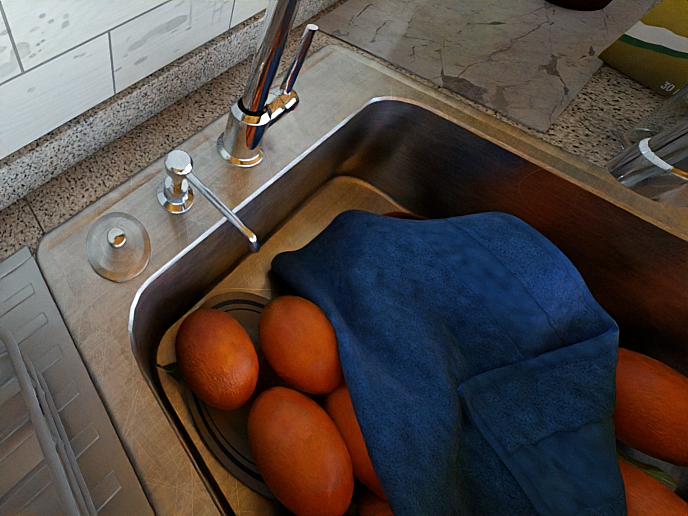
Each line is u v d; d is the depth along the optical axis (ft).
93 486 0.809
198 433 1.223
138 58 1.356
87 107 1.349
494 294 1.039
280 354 1.137
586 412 0.927
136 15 1.217
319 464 0.921
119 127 1.477
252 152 1.295
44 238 1.234
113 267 1.119
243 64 1.753
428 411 0.962
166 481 0.797
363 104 1.476
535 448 0.930
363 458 0.965
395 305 1.173
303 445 0.947
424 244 1.173
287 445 0.959
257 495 1.109
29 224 1.293
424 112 1.443
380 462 0.914
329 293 1.343
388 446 0.923
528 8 1.765
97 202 1.306
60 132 1.303
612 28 1.599
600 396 0.929
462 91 1.456
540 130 1.290
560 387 0.965
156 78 1.445
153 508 0.776
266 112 1.256
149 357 1.377
